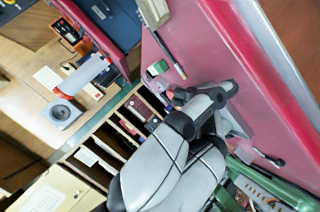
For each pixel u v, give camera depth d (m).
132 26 0.501
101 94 0.984
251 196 0.330
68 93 0.565
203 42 0.141
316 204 0.238
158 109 1.158
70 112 0.900
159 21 0.140
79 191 0.676
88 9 0.457
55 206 0.648
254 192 0.331
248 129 0.211
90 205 0.694
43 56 0.902
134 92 0.762
